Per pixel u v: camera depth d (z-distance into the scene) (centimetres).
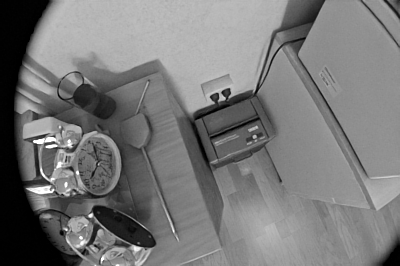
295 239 99.6
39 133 28.2
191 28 41.5
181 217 32.4
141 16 33.7
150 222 32.2
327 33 35.3
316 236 99.6
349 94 36.0
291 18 51.5
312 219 102.6
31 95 36.6
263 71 75.5
